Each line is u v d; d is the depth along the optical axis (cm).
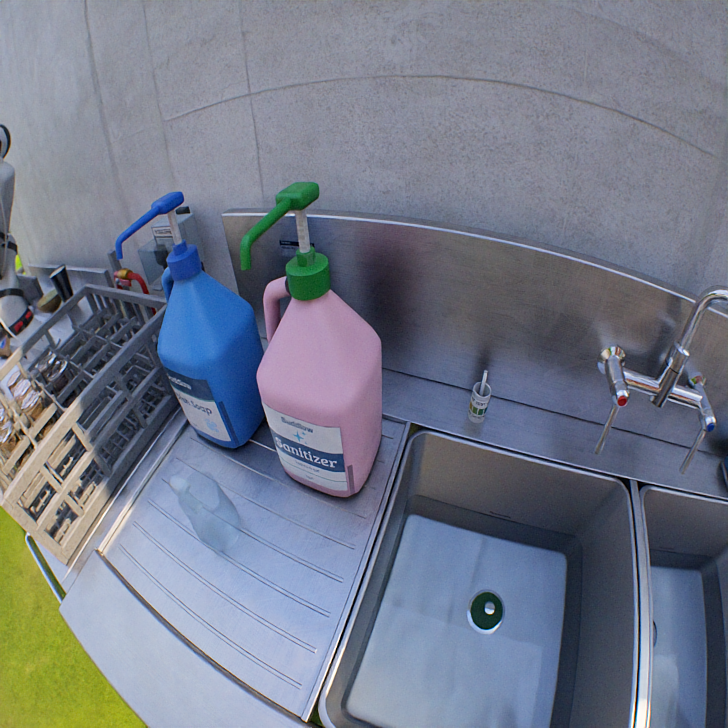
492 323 50.7
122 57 55.0
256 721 26.9
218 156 64.2
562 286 42.2
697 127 25.8
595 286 39.7
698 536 40.3
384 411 58.4
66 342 75.3
